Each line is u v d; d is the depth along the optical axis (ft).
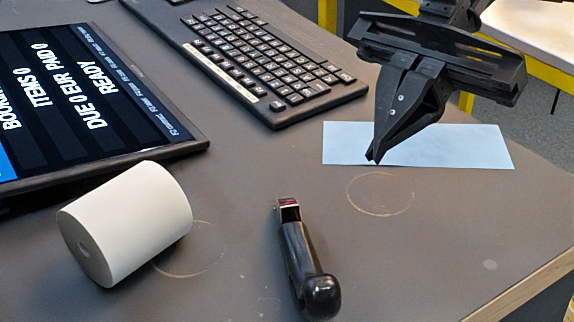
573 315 0.797
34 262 1.637
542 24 2.527
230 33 2.610
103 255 1.422
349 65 2.482
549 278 1.658
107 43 2.582
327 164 1.954
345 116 2.178
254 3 3.018
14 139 1.869
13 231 1.736
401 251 1.638
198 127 2.142
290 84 2.248
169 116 2.099
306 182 1.883
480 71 1.479
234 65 2.410
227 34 2.603
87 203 1.474
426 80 1.495
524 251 1.628
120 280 1.516
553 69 2.348
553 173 1.891
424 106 1.631
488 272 1.572
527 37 2.434
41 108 2.048
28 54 2.399
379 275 1.572
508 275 1.562
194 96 2.313
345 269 1.591
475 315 1.483
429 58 1.556
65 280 1.583
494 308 1.534
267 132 2.108
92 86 2.226
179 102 2.280
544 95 7.573
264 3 3.015
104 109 2.091
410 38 1.665
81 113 2.048
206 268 1.605
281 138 2.077
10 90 2.133
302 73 2.320
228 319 1.470
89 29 2.685
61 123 1.979
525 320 1.767
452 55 1.613
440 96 1.576
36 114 2.013
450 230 1.699
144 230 1.492
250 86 2.262
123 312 1.495
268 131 2.112
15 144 1.846
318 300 1.269
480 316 1.506
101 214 1.449
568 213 1.744
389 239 1.676
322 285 1.277
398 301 1.502
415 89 1.508
